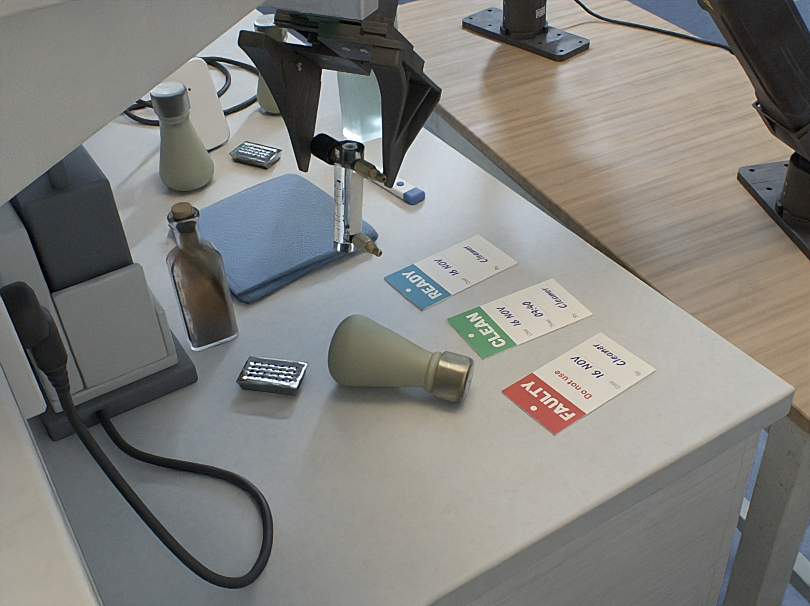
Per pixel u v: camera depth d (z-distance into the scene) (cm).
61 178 63.2
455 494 65.0
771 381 72.1
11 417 35.4
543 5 132.2
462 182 97.6
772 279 88.9
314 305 82.6
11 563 30.1
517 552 61.4
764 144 108.7
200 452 69.5
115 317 69.1
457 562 60.6
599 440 68.3
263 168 102.0
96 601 29.7
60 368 53.4
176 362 74.4
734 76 122.9
